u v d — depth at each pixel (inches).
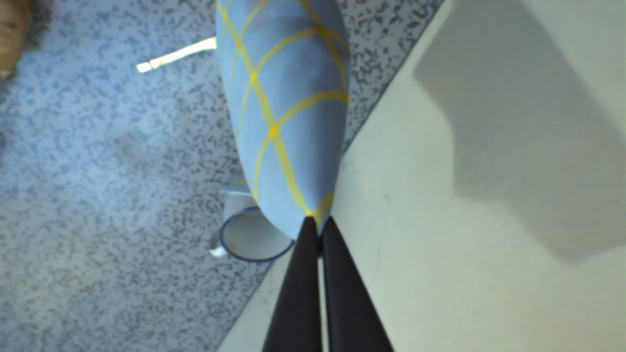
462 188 13.10
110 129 19.08
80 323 26.35
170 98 18.55
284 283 5.45
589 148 9.80
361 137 20.35
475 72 14.32
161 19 16.63
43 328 26.23
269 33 9.81
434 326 12.31
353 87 19.24
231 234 20.82
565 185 10.04
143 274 24.53
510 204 11.29
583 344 8.57
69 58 17.09
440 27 17.19
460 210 12.87
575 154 10.07
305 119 7.61
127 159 20.06
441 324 12.10
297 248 5.92
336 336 4.86
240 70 10.56
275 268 24.86
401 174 16.32
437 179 14.31
